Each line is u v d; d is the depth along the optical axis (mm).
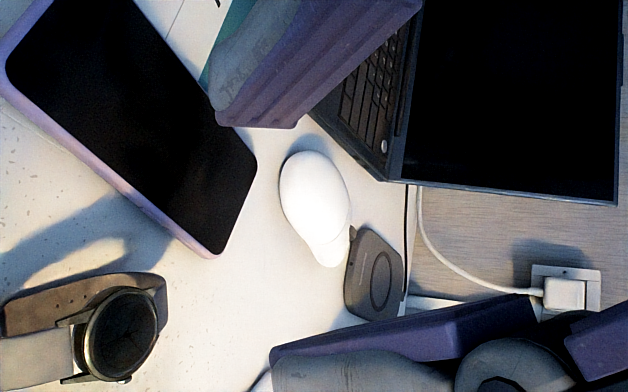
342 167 452
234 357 320
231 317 315
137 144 228
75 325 163
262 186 340
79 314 161
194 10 272
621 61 506
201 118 265
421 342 50
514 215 648
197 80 277
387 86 501
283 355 71
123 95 220
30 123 194
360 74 440
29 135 196
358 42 71
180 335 275
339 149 445
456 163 502
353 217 478
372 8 63
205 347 294
